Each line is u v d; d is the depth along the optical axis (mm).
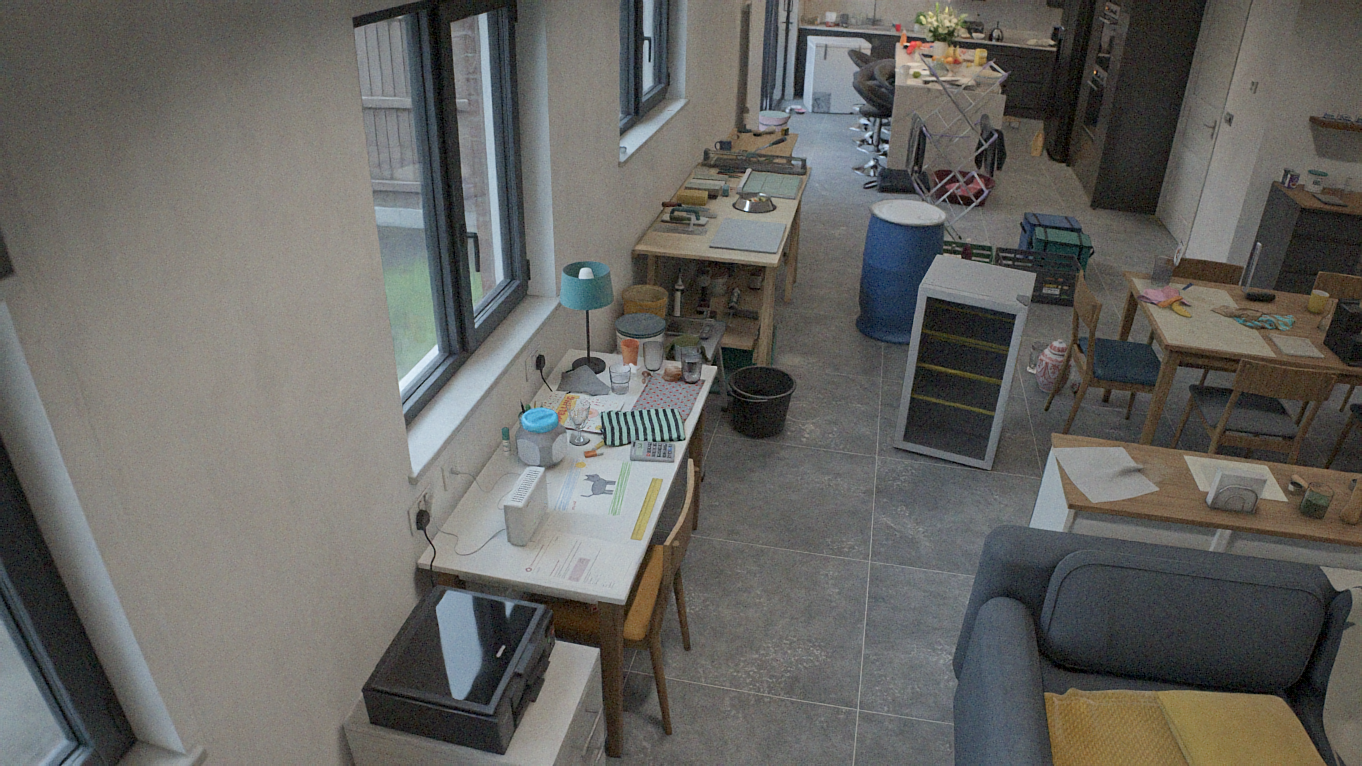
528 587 2432
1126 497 2702
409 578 2498
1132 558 2435
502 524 2636
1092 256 6846
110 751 1517
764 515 3926
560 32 3076
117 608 1410
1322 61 5367
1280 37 5495
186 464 1534
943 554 3714
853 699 3039
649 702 3016
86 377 1281
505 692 2104
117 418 1355
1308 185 5601
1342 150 5601
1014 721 2206
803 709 3000
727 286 5312
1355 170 5641
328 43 1769
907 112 7926
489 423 2951
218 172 1511
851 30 11057
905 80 8029
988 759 2160
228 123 1515
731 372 4977
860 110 8312
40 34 1105
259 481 1759
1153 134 7523
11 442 1262
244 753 1788
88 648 1475
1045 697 2385
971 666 2587
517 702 2134
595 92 3562
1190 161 7075
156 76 1327
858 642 3274
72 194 1205
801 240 6893
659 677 2765
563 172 3328
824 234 7027
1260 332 3926
